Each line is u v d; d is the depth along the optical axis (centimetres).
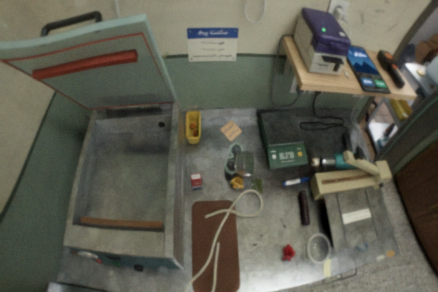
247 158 85.6
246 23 71.8
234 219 81.1
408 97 65.6
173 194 59.3
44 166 64.2
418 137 138.5
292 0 64.7
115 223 56.6
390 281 140.6
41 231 59.4
